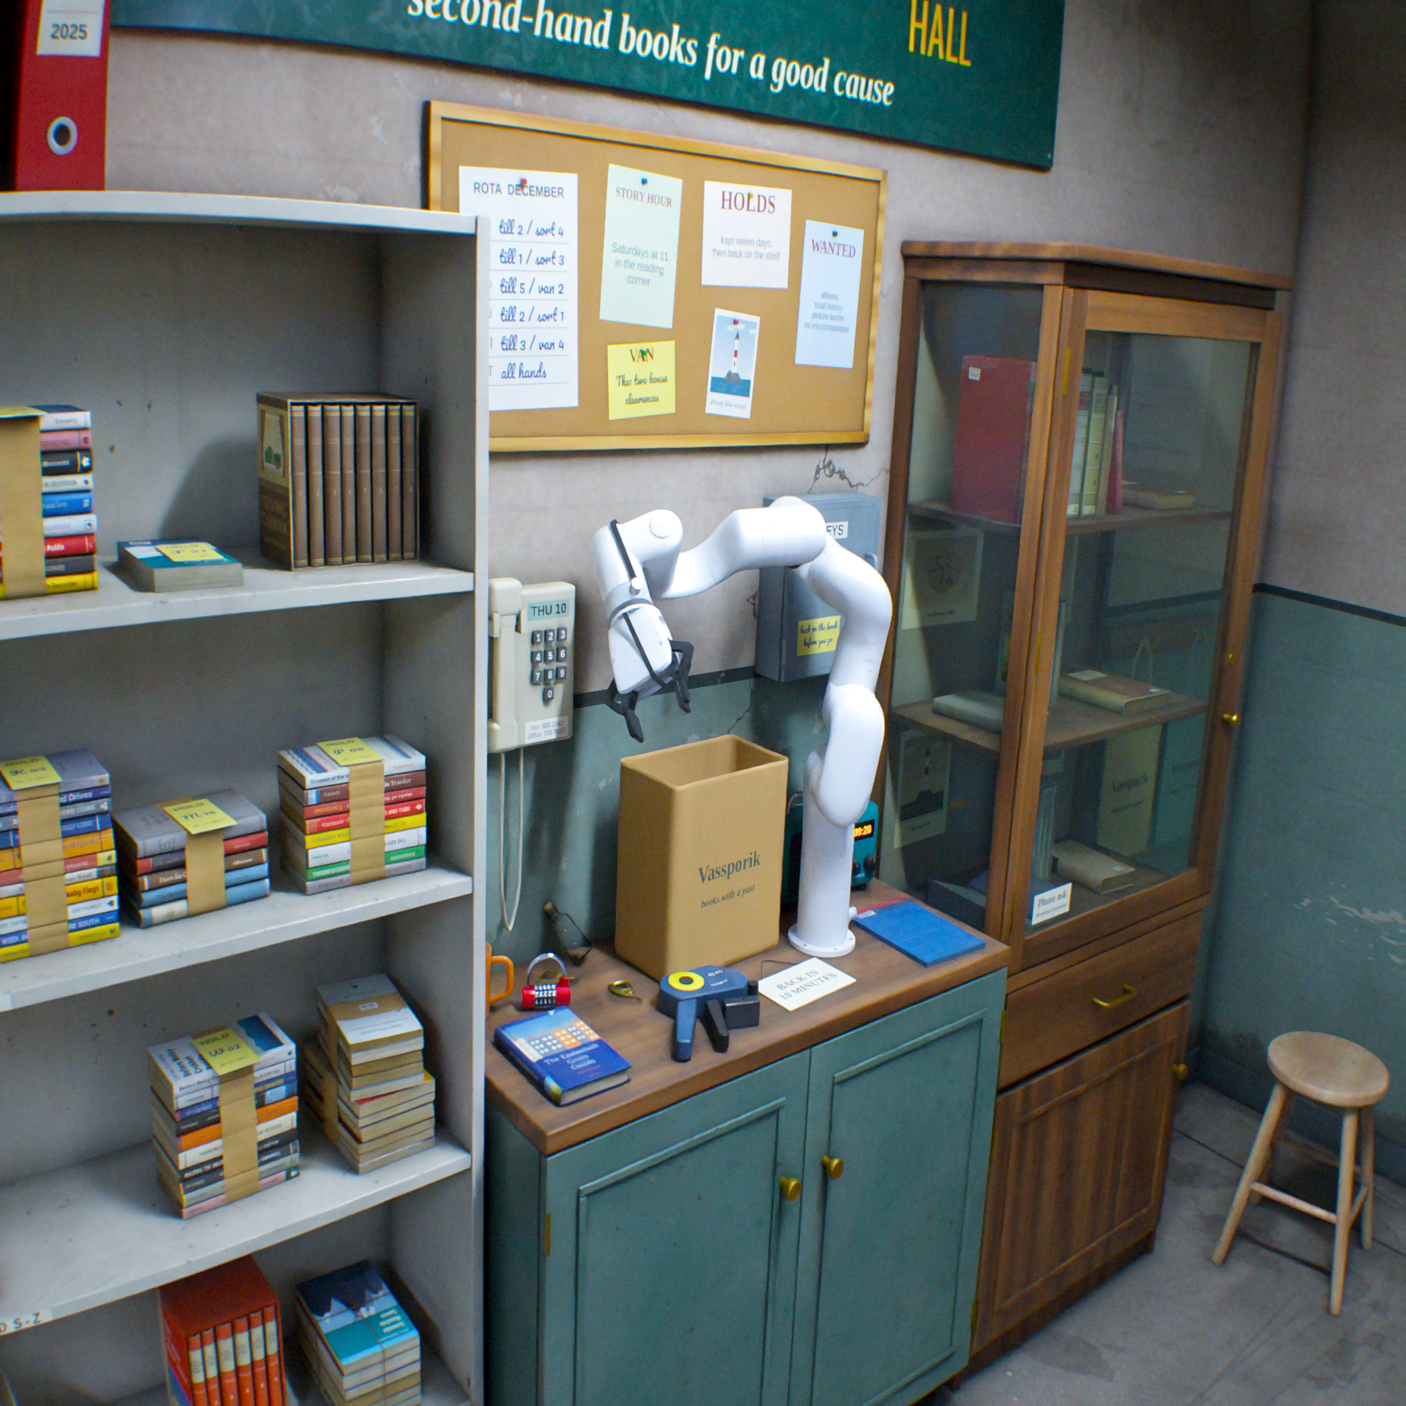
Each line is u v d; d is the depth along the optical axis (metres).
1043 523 2.402
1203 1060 4.019
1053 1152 2.833
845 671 2.331
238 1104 1.797
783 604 2.467
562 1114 1.909
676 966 2.271
